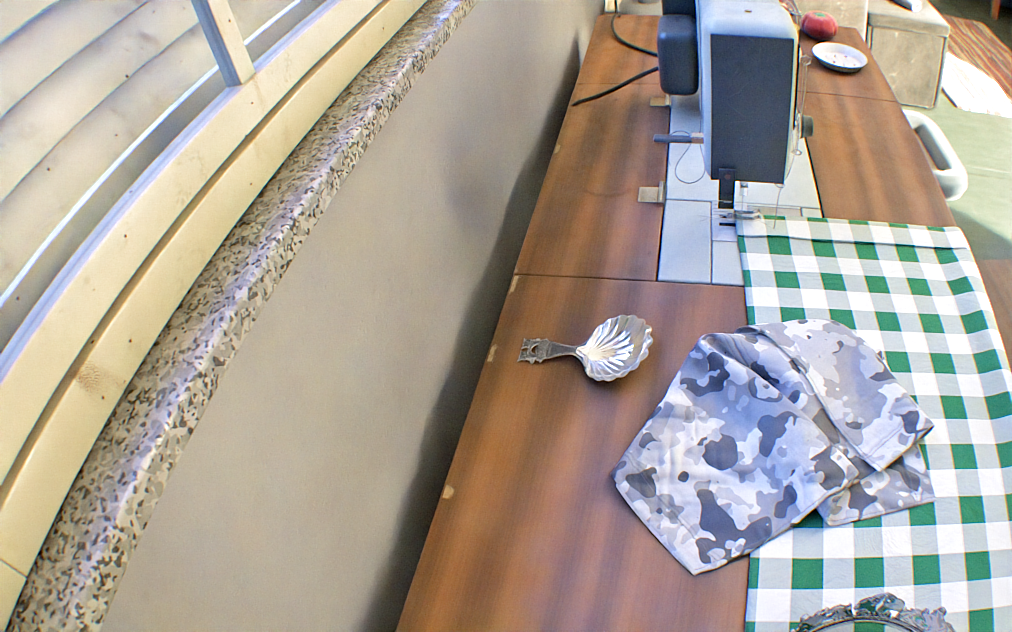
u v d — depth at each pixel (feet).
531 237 2.241
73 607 0.625
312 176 1.178
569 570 1.415
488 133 2.209
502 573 1.441
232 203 1.094
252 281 0.998
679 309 1.893
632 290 1.982
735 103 1.650
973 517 1.217
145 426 0.818
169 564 0.864
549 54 3.003
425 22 1.664
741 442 1.521
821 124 2.436
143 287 0.899
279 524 1.164
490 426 1.739
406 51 1.529
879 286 1.786
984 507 1.223
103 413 0.824
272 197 1.158
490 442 1.704
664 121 2.617
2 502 0.634
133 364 0.885
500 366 1.876
